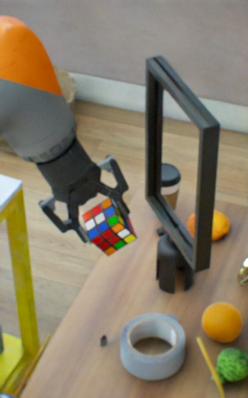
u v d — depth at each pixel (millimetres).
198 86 3342
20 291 2145
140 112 3500
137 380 1482
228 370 1450
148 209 1823
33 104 1216
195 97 1374
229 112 3354
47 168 1294
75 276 2794
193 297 1630
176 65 3319
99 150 3307
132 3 3221
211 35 3188
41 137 1248
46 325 2636
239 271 1615
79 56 3450
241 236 1758
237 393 1461
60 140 1263
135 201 1843
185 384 1476
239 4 3074
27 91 1203
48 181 1318
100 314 1598
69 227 1366
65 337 1556
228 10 3103
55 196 1336
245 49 3175
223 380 1459
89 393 1462
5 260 2852
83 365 1508
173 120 3457
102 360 1516
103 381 1481
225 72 3263
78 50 3434
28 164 3243
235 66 3232
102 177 3183
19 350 2277
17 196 1955
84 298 1629
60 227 1355
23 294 2147
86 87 3520
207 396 1456
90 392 1464
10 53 1189
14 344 2292
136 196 1855
